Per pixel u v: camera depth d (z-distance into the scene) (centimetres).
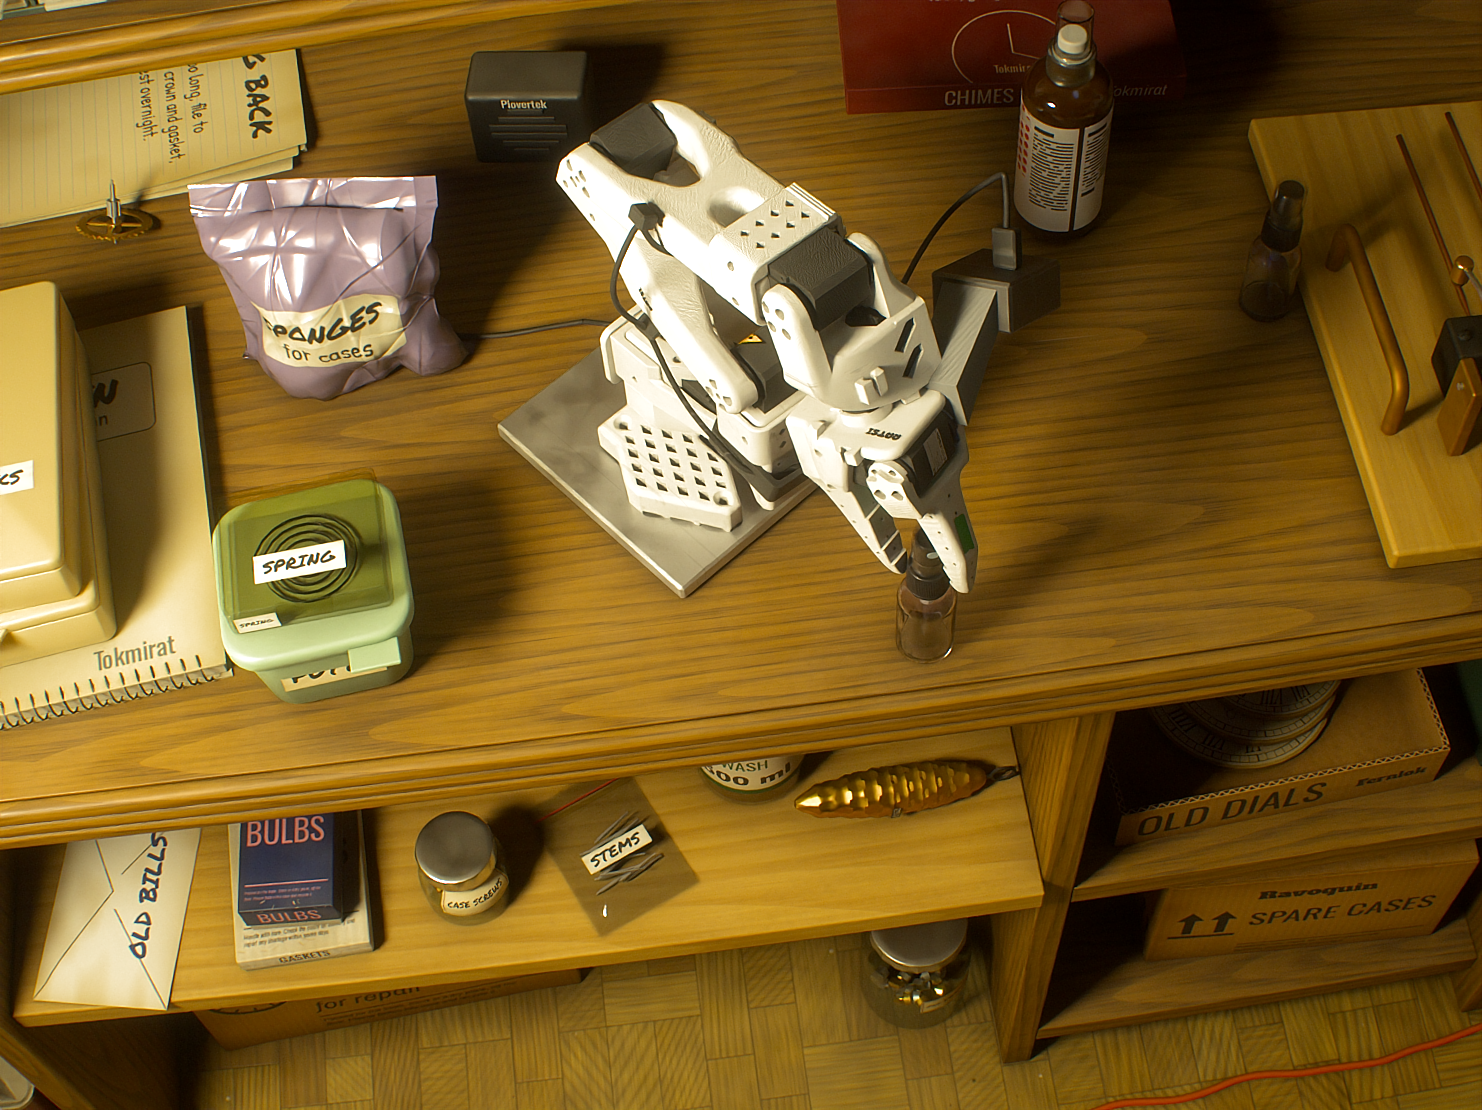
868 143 117.6
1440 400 103.6
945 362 87.3
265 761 97.7
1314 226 110.3
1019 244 88.1
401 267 101.9
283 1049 159.7
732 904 124.9
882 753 130.0
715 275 85.6
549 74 113.8
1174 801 124.7
